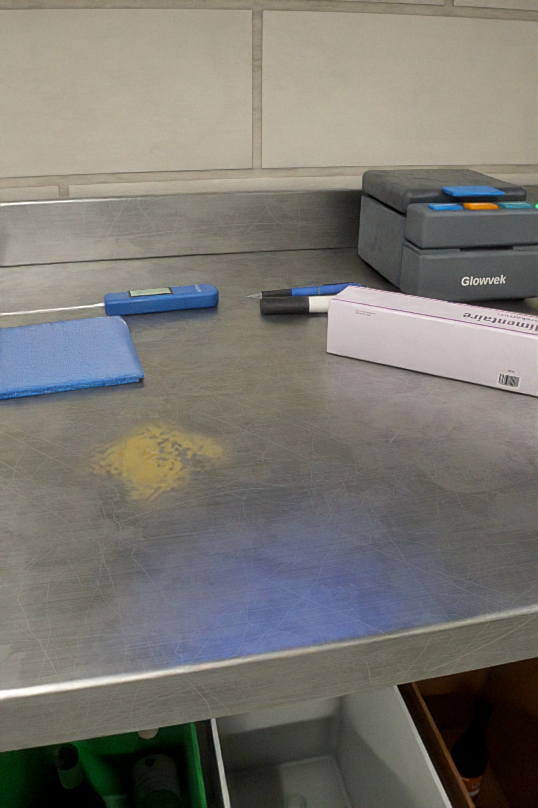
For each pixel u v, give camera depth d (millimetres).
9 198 821
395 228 730
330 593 334
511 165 942
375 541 370
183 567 350
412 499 405
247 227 878
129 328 650
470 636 323
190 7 767
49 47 754
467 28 840
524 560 356
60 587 336
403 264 718
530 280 712
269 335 636
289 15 792
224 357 590
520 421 492
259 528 380
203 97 815
